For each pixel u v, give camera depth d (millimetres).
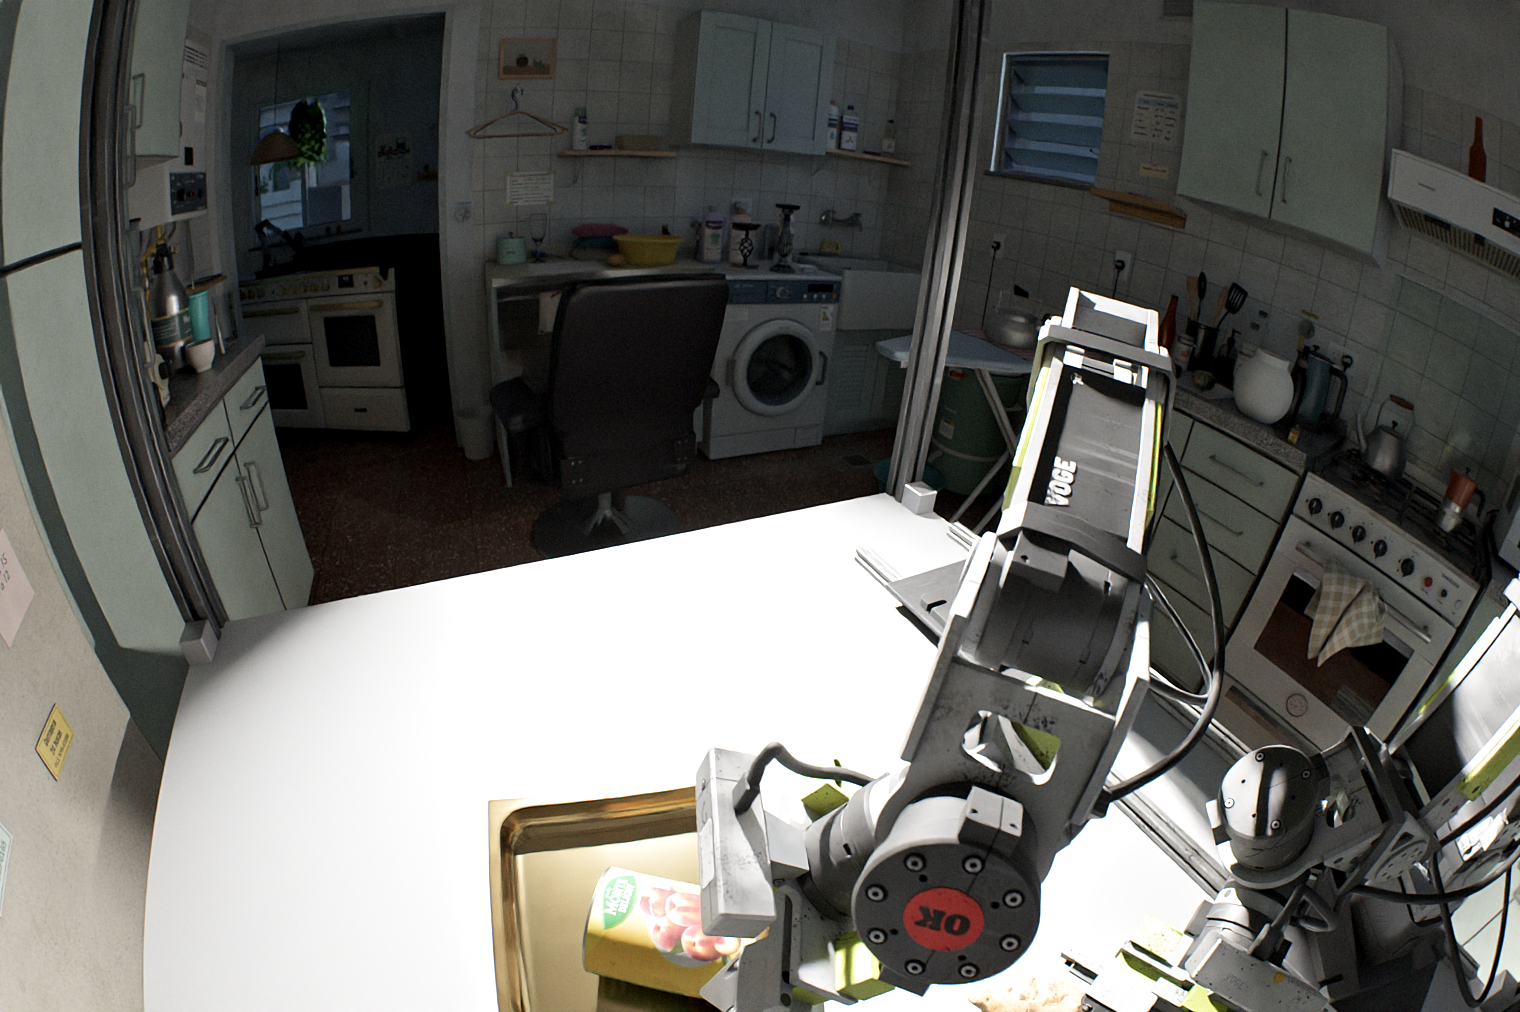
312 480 2403
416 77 3517
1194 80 1291
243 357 1161
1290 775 233
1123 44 1704
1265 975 174
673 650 651
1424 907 213
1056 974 345
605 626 674
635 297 1516
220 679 496
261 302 2409
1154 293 1954
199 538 882
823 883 258
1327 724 1078
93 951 196
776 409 2817
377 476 2487
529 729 533
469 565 2001
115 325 352
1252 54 1081
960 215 777
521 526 2247
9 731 203
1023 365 1575
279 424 2712
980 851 159
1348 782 229
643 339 1634
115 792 343
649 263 2364
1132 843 447
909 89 2825
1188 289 1697
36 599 287
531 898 371
